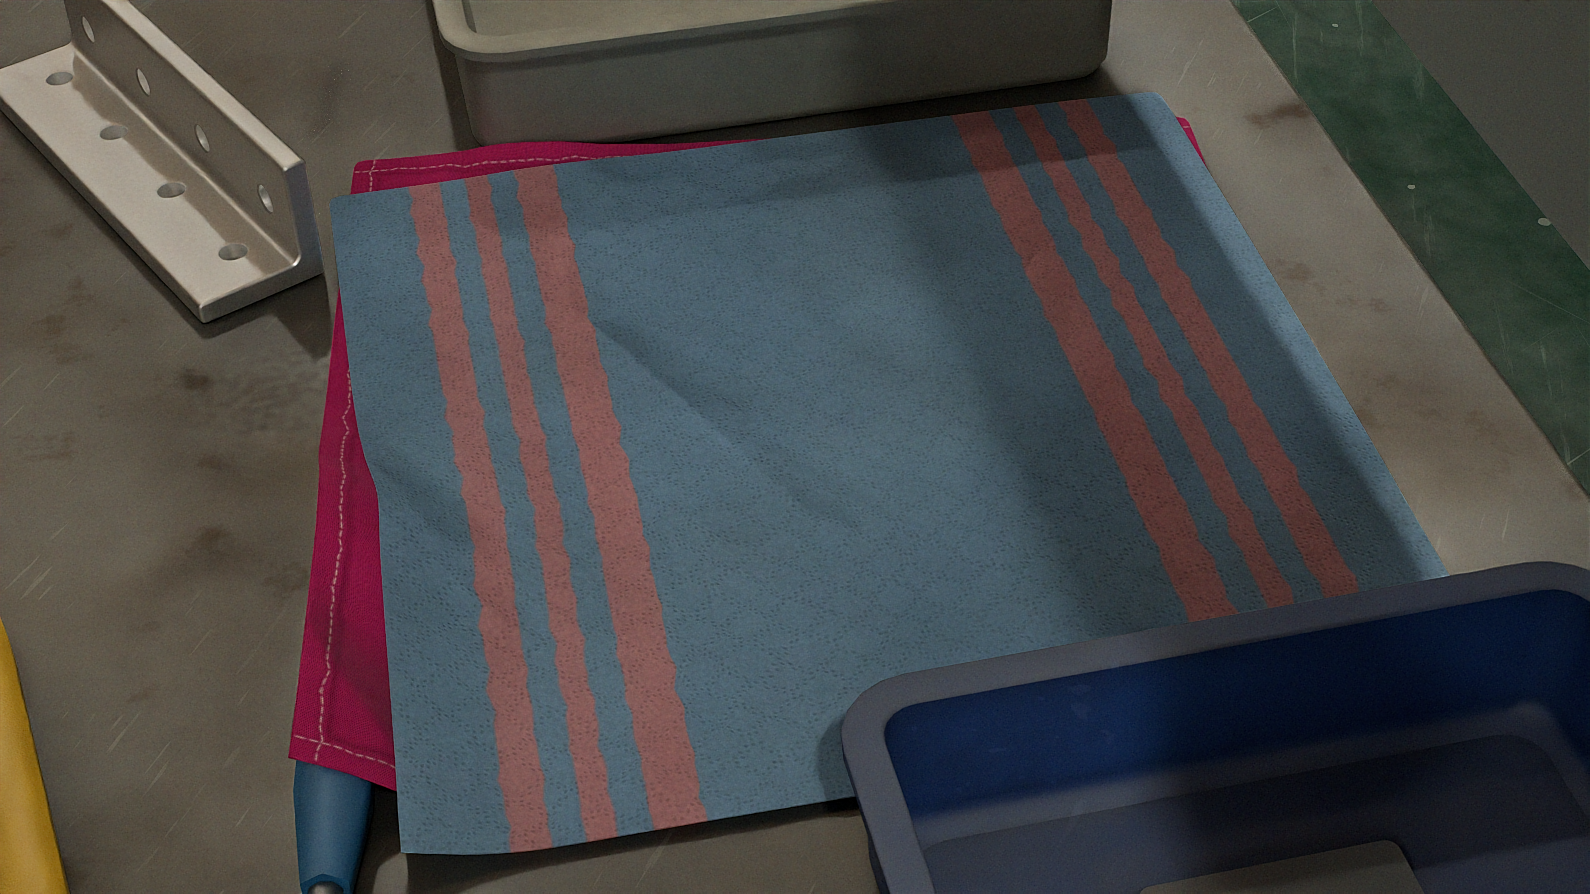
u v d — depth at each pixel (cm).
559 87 70.6
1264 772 52.7
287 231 66.9
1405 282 67.0
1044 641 56.2
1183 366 63.9
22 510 60.5
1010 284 66.8
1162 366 63.9
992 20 72.6
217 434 62.7
